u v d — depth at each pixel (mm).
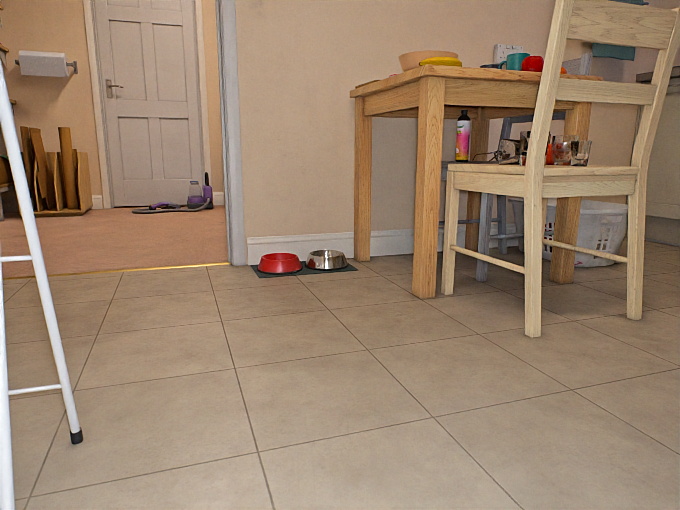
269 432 847
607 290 1727
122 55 4012
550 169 1250
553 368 1102
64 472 740
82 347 1211
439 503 677
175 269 2013
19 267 2037
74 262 2132
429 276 1616
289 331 1323
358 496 690
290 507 668
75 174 3796
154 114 4169
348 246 2230
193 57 4179
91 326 1356
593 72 2508
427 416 900
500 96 1589
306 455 783
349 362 1130
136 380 1037
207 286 1761
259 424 872
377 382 1032
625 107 2624
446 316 1448
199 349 1201
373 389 1001
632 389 1005
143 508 666
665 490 705
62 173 3769
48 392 984
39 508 665
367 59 2100
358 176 2091
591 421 885
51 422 876
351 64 2081
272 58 1969
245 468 750
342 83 2085
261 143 2024
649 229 2699
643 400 961
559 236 1802
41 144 3732
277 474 737
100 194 4104
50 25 3749
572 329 1345
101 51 3945
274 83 1992
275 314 1461
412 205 2317
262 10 1920
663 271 2007
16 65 3729
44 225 3187
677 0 2593
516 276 1918
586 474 739
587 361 1139
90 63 3875
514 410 922
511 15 2286
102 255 2277
